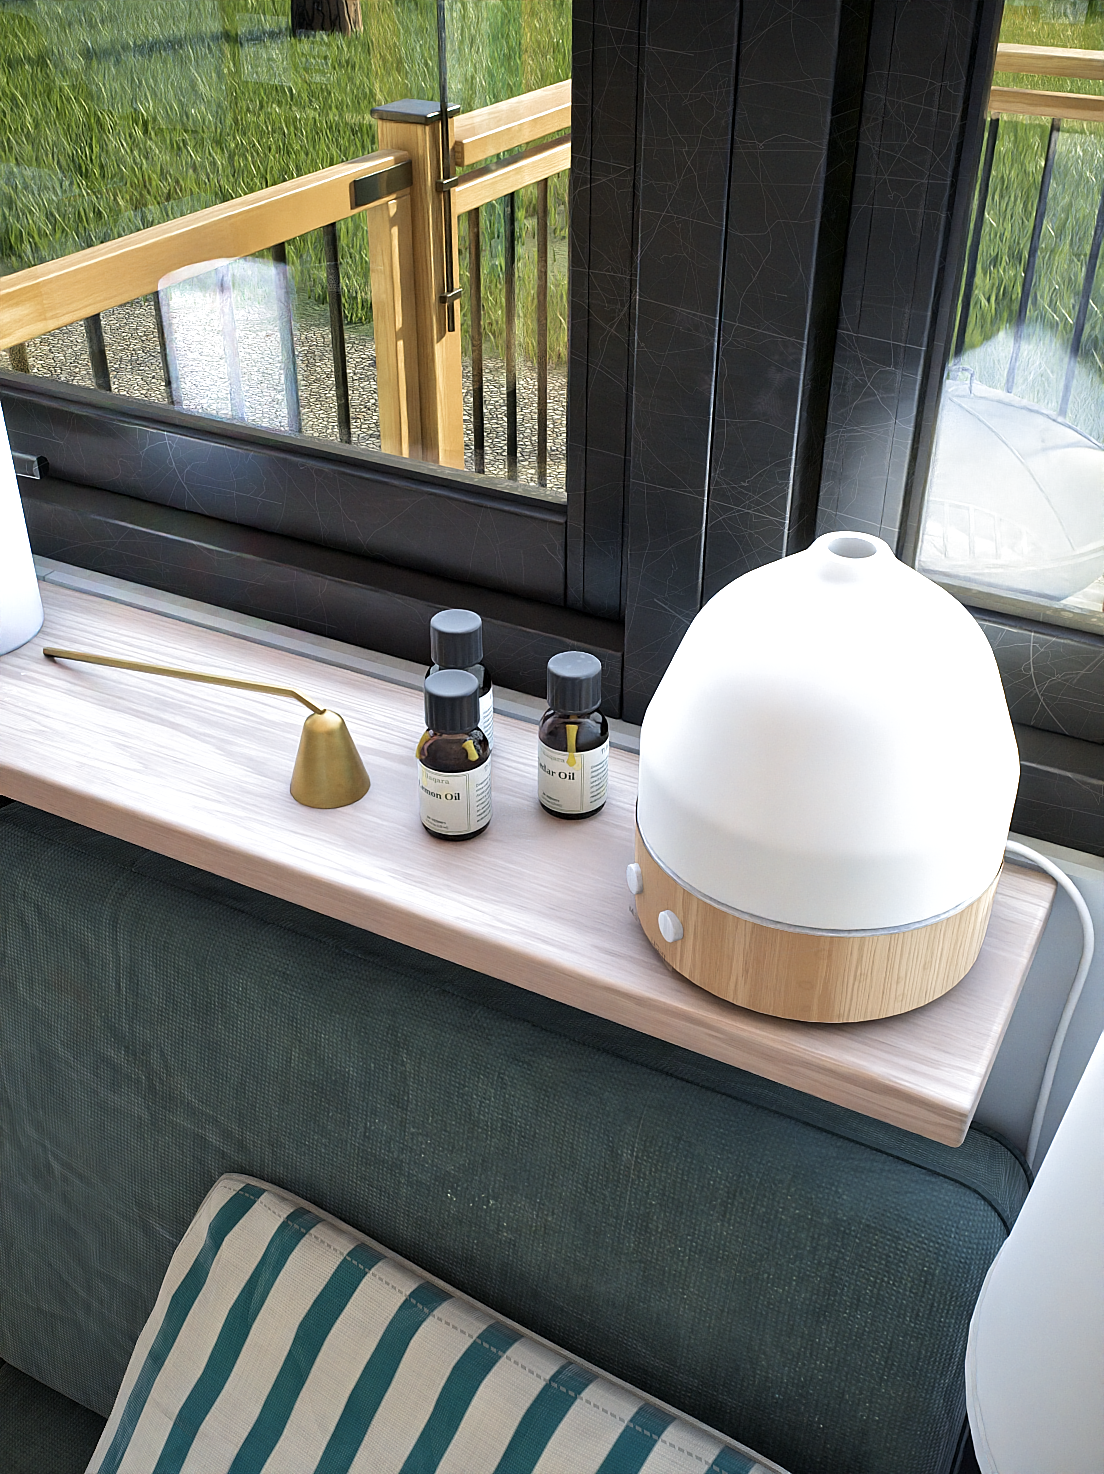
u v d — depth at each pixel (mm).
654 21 511
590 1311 695
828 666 457
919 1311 614
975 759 469
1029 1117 650
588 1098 665
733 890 483
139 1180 818
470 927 551
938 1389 629
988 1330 422
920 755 458
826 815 460
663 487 600
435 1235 726
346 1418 675
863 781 456
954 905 487
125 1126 809
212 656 716
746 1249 644
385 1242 743
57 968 800
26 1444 934
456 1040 691
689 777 482
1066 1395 367
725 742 470
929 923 485
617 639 662
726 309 550
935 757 460
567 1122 670
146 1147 805
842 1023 510
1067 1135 387
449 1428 658
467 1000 705
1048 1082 624
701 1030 517
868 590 465
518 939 545
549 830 601
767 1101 651
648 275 558
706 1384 677
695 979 515
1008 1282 411
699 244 543
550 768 594
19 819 818
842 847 461
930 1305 611
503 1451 645
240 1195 758
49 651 710
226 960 742
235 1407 696
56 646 723
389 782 629
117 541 768
